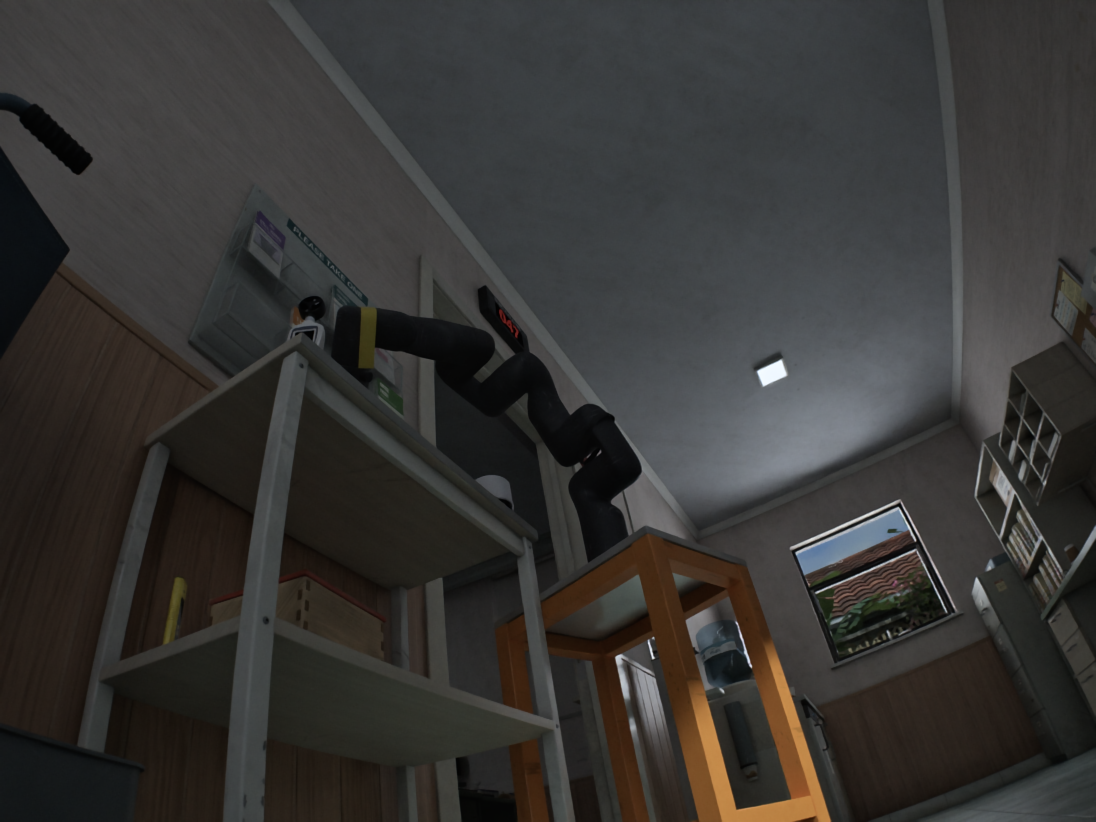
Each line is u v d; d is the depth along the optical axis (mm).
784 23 2357
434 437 1814
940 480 4646
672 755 2453
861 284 3552
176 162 1215
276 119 1717
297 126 1828
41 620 615
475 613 6088
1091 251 2007
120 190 1028
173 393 982
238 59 1627
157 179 1139
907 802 3505
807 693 4275
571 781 4687
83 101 993
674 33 2352
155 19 1296
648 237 3107
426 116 2472
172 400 974
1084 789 1151
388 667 682
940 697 3785
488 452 4501
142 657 596
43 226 632
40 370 747
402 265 2163
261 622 545
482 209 2850
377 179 2274
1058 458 2600
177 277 1105
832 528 4899
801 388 4190
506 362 1402
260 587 565
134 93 1146
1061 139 1981
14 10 866
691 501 5034
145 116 1161
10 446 664
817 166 2914
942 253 3451
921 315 3832
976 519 4333
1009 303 3074
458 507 1034
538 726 924
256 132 1582
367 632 791
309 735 831
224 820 424
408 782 1018
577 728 4948
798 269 3400
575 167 2762
